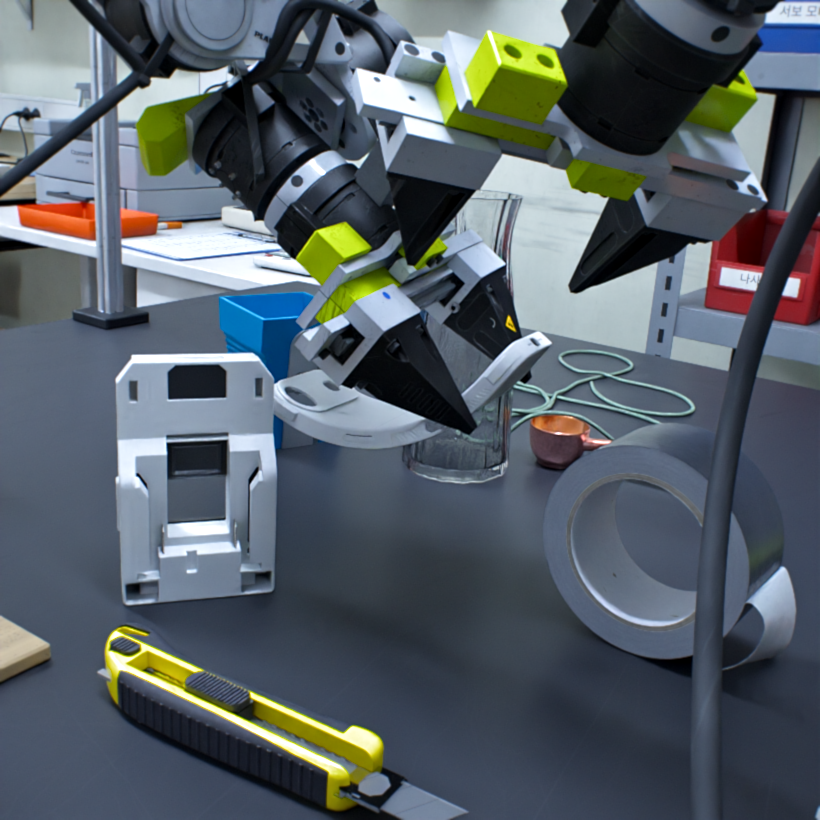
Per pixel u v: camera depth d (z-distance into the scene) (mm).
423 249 439
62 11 2688
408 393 479
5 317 3171
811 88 1208
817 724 453
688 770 416
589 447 737
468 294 570
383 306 470
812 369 1715
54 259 2949
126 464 496
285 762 380
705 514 240
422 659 484
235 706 398
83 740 408
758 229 1502
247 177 526
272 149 520
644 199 442
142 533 503
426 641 500
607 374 999
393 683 462
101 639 482
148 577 514
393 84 380
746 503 463
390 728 430
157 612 510
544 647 502
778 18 1233
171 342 1029
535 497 691
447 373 492
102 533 593
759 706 464
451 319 580
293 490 675
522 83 352
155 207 2099
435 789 394
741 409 246
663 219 436
